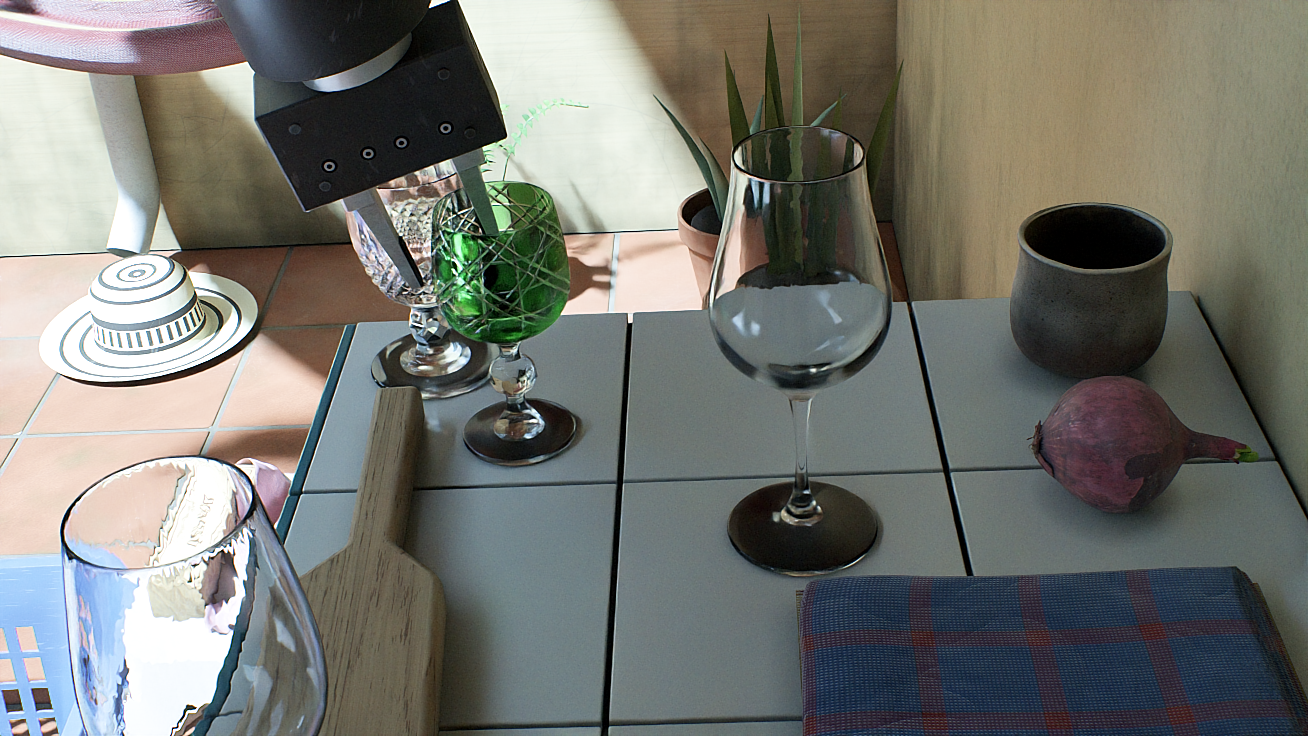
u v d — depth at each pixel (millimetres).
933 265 2429
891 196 2982
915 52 2554
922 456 934
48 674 1896
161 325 2718
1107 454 840
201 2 1629
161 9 1682
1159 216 1157
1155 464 841
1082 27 1379
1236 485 896
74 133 2944
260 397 2617
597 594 848
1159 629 769
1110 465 841
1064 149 1469
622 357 1041
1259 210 940
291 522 919
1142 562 846
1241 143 968
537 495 923
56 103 2914
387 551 845
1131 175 1232
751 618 826
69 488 2434
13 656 1886
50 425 2580
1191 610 777
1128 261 1007
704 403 992
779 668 794
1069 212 1002
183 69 1610
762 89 2876
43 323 2856
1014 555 856
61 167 2980
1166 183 1135
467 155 880
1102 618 778
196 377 2679
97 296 2713
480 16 2815
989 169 1887
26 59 1791
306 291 2903
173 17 1682
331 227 3035
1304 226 868
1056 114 1499
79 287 2960
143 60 1631
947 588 804
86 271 3011
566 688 791
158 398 2630
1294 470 898
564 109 2903
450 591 857
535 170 2967
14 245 3067
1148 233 983
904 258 2821
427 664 773
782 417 975
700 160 2663
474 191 899
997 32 1799
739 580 851
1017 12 1675
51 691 1905
